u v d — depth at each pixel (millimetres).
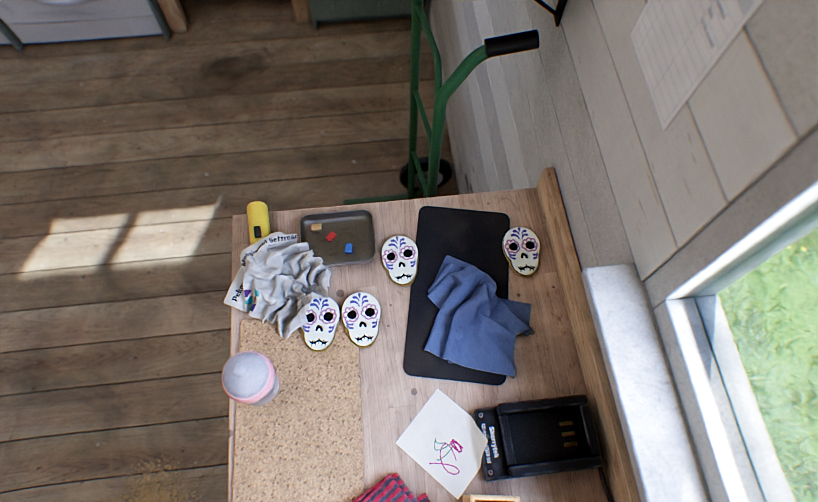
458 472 884
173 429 1761
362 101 2311
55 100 2286
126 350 1863
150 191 2120
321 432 902
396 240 1040
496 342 960
